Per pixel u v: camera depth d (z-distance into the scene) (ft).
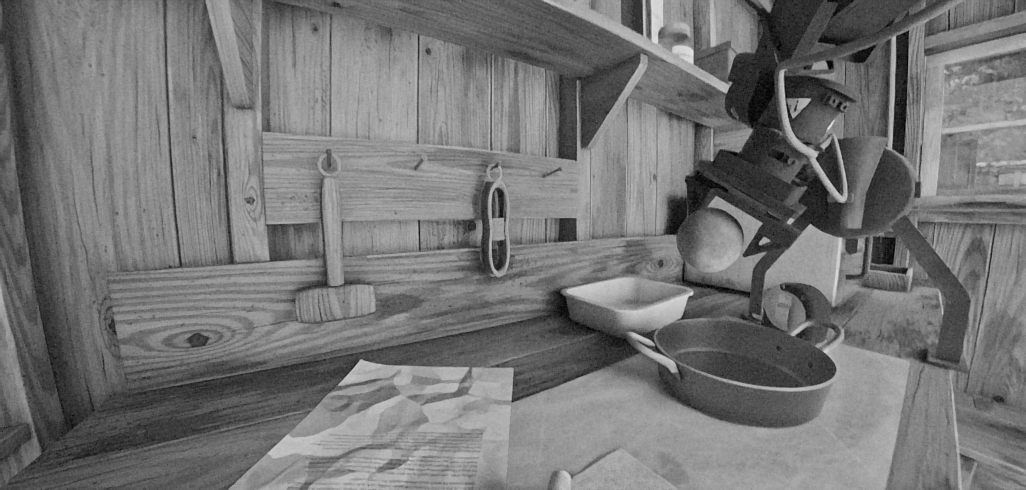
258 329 1.215
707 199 1.118
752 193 0.901
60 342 1.015
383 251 1.711
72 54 0.967
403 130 1.707
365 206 1.419
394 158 1.470
